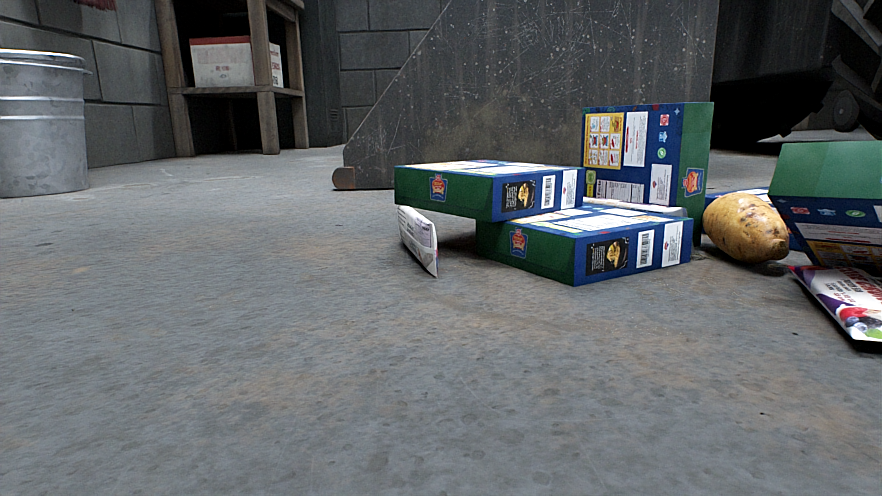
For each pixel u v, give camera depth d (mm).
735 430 223
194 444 225
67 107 1114
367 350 312
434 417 239
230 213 815
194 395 266
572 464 204
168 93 2322
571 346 309
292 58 2738
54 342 338
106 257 558
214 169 1656
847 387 255
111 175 1541
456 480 197
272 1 2362
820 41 1201
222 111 2815
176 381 281
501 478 198
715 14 942
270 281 455
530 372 279
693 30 949
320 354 308
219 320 367
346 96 3269
